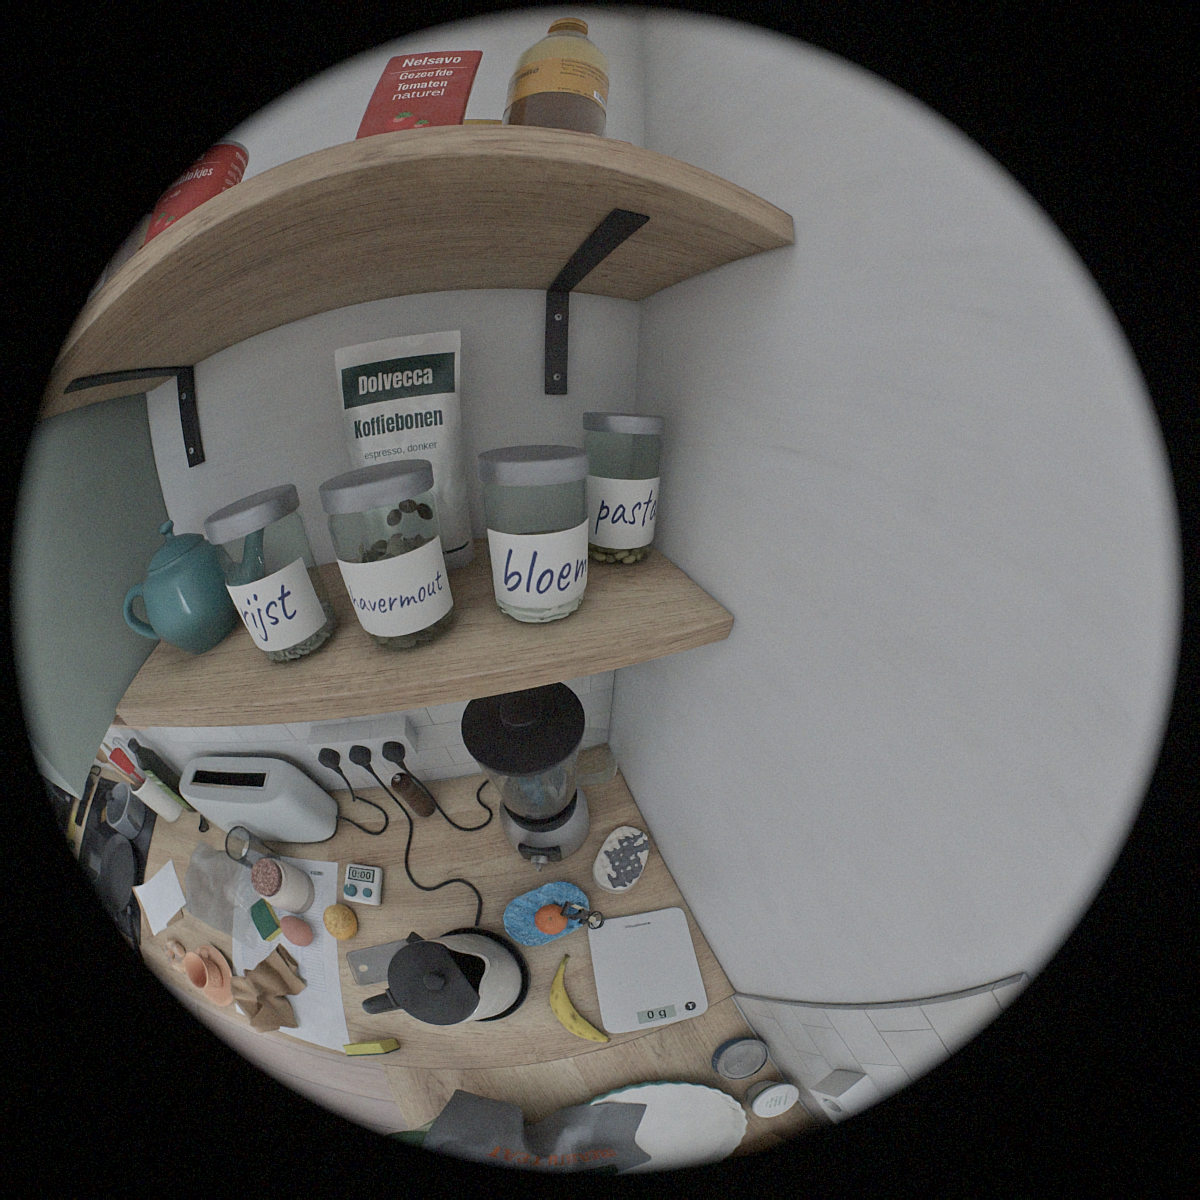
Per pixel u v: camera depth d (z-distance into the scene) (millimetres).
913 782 119
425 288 219
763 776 254
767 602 238
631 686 545
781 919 208
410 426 245
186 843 230
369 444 237
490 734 339
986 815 67
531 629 250
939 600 112
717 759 324
